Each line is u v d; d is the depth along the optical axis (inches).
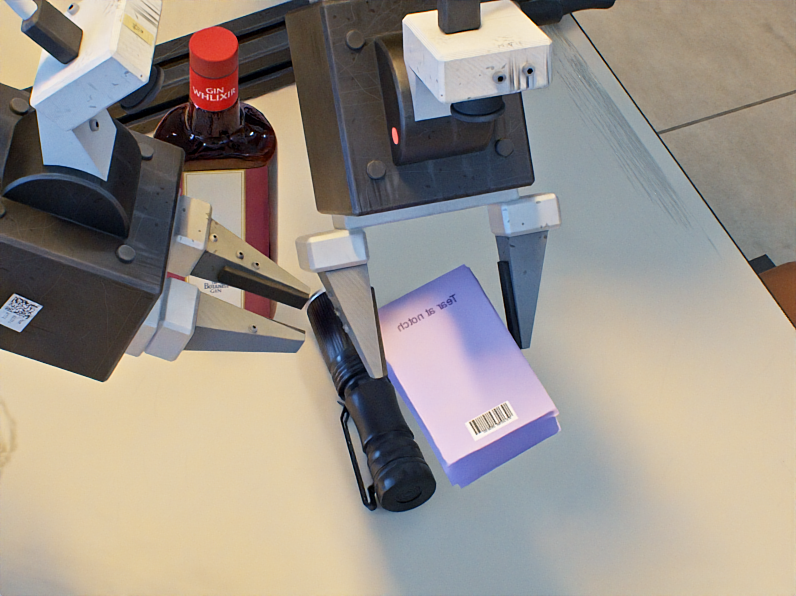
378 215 29.46
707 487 39.54
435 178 28.93
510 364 29.68
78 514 38.49
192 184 37.64
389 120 28.58
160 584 37.68
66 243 27.13
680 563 38.49
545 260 42.73
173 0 46.80
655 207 43.76
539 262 30.21
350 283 29.53
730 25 90.44
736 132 86.60
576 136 44.88
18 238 26.85
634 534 38.82
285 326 29.09
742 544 38.81
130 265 27.37
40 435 39.51
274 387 40.46
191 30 46.25
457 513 38.91
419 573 38.08
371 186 28.71
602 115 45.29
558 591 38.00
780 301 57.61
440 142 28.44
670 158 44.62
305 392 40.42
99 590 37.54
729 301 42.32
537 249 30.18
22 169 27.00
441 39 26.18
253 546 38.26
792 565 38.58
